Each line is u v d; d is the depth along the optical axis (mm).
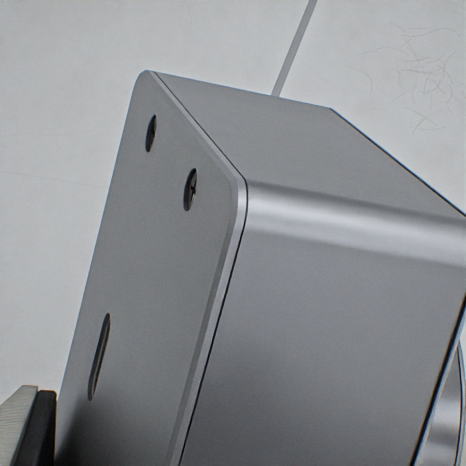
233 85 319
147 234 122
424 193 112
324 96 318
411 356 106
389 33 327
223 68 321
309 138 122
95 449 127
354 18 329
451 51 326
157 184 121
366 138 129
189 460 104
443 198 112
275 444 105
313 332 103
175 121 119
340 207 102
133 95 137
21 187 304
